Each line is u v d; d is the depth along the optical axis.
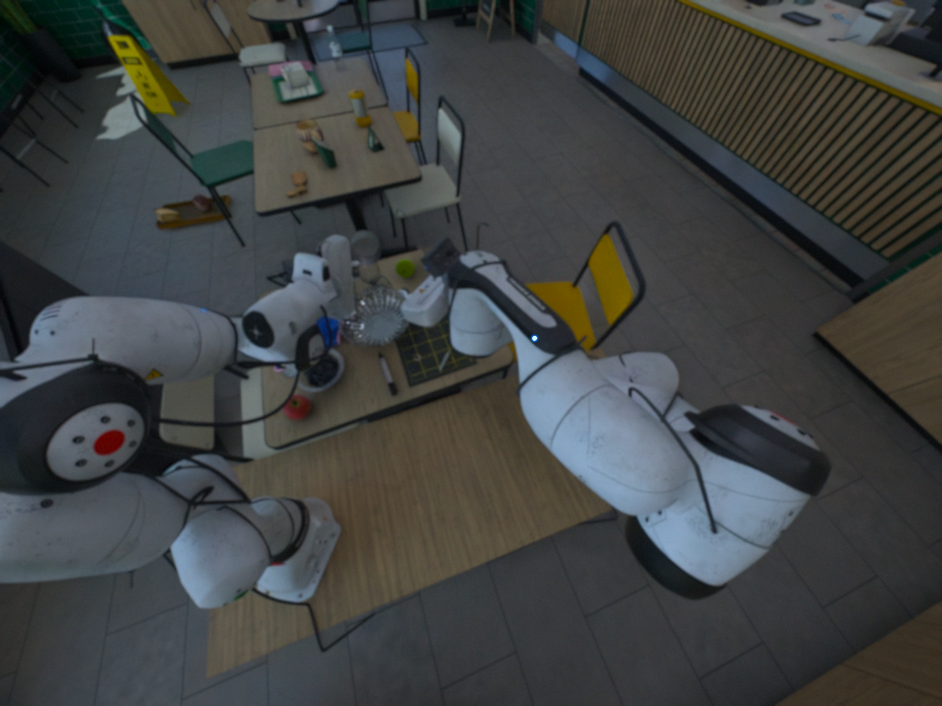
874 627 1.236
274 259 2.295
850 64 1.740
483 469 0.894
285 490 0.874
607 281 1.251
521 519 0.831
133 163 2.951
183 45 3.830
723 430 0.306
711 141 2.569
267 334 0.565
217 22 2.725
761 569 1.334
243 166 2.085
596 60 3.401
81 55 3.982
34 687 1.185
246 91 3.674
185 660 1.216
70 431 0.267
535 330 0.383
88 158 3.005
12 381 0.274
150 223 2.516
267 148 1.647
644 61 2.881
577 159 2.881
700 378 1.777
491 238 2.373
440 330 1.058
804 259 2.222
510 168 2.825
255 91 1.983
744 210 2.494
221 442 1.621
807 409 1.679
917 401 1.521
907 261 1.764
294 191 1.435
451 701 1.151
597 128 3.149
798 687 1.156
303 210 2.570
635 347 1.884
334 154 1.503
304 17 2.687
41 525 0.299
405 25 4.683
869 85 1.730
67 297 1.400
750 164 2.367
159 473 1.366
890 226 1.814
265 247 2.359
